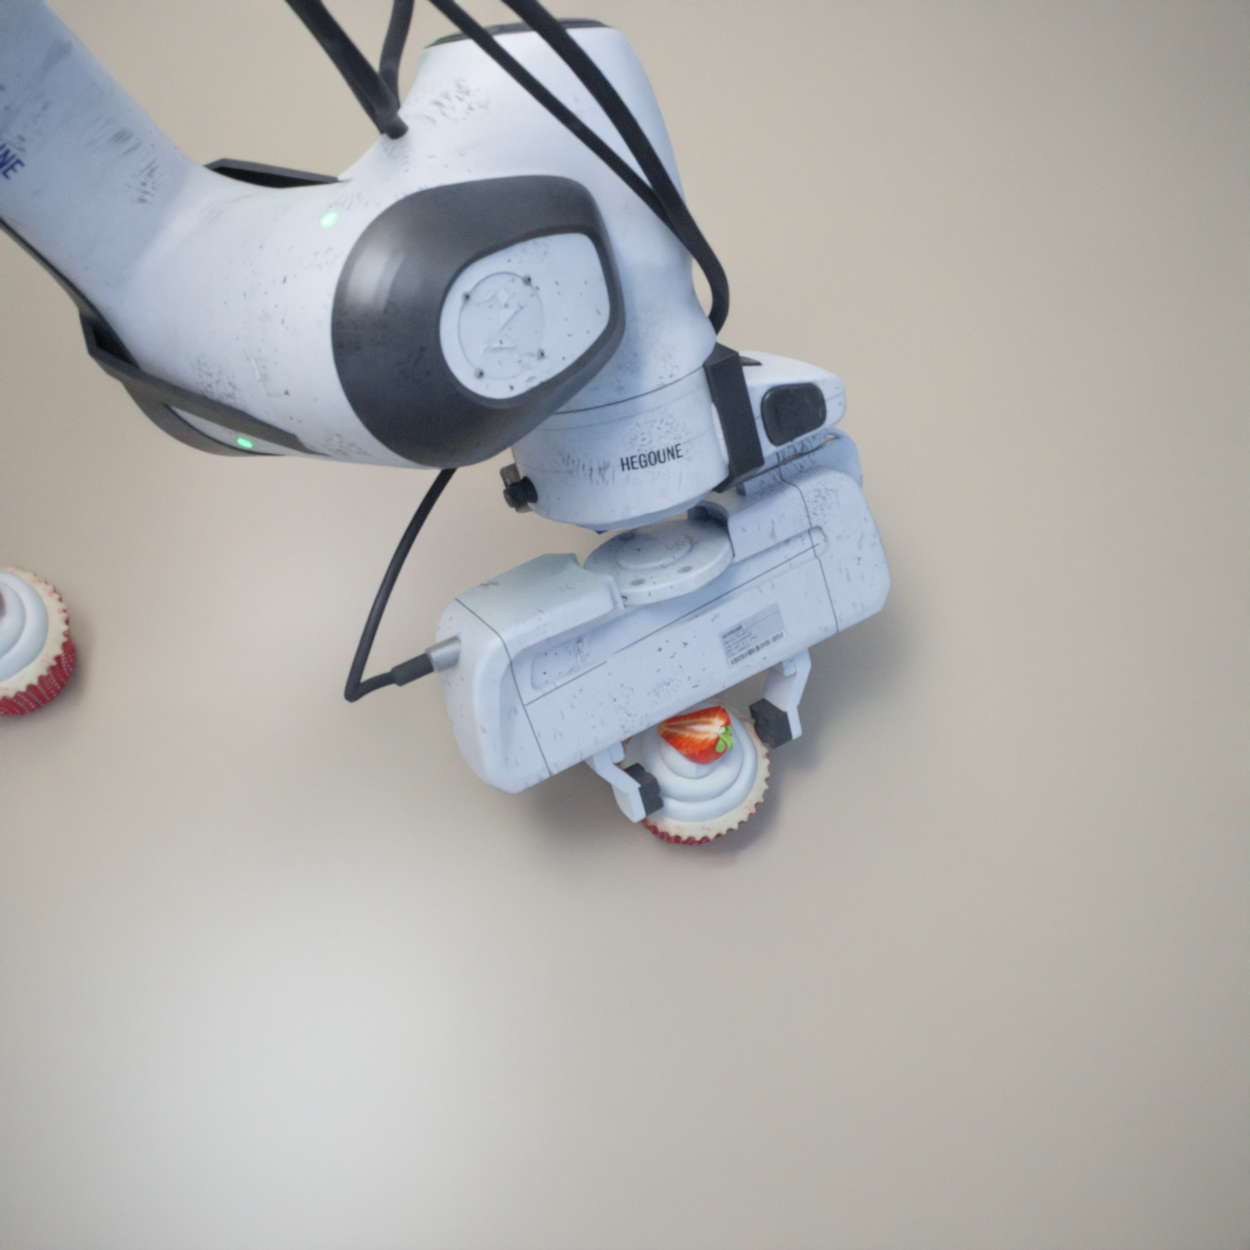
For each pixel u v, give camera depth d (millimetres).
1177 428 788
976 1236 598
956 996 643
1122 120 890
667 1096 617
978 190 857
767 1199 600
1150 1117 624
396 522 733
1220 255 846
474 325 433
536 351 451
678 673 588
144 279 485
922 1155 612
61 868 645
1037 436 780
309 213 446
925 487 761
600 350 468
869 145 867
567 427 518
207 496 734
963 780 689
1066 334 812
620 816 671
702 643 589
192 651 695
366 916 643
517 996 632
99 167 464
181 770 668
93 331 507
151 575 712
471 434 446
